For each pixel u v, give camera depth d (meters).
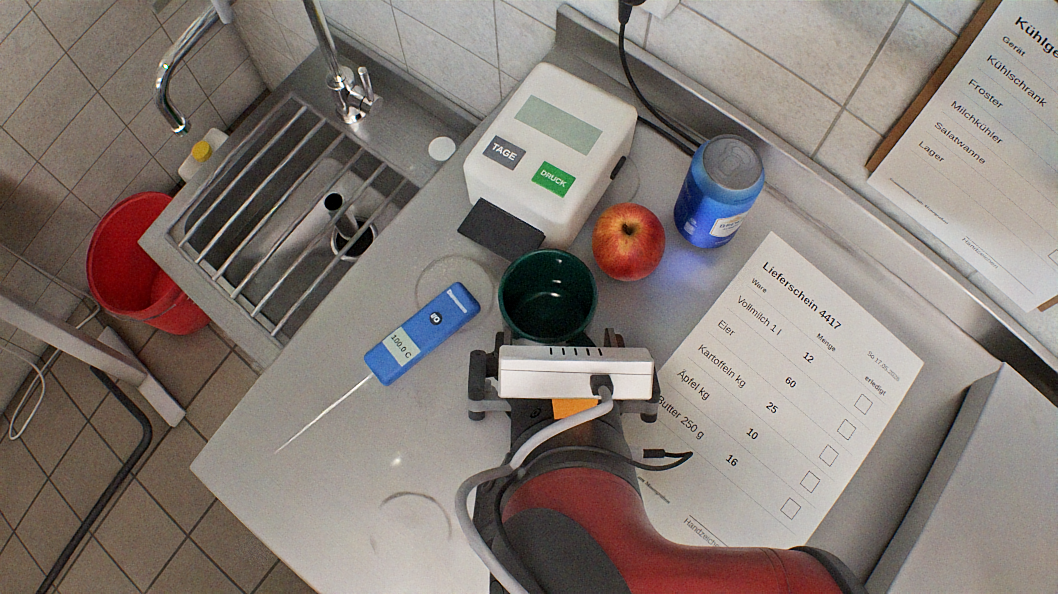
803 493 0.624
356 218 1.350
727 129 0.706
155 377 1.578
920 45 0.470
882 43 0.497
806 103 0.617
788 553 0.349
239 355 1.597
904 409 0.649
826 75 0.571
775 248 0.703
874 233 0.668
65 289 1.563
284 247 1.333
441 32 0.969
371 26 1.097
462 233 0.669
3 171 1.194
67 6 1.114
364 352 0.674
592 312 0.586
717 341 0.673
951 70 0.455
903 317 0.680
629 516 0.366
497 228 0.670
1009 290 0.580
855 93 0.563
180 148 1.678
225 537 1.459
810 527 0.613
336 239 1.339
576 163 0.638
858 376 0.659
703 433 0.645
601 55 0.747
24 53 1.084
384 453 0.643
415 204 0.723
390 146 1.177
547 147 0.643
